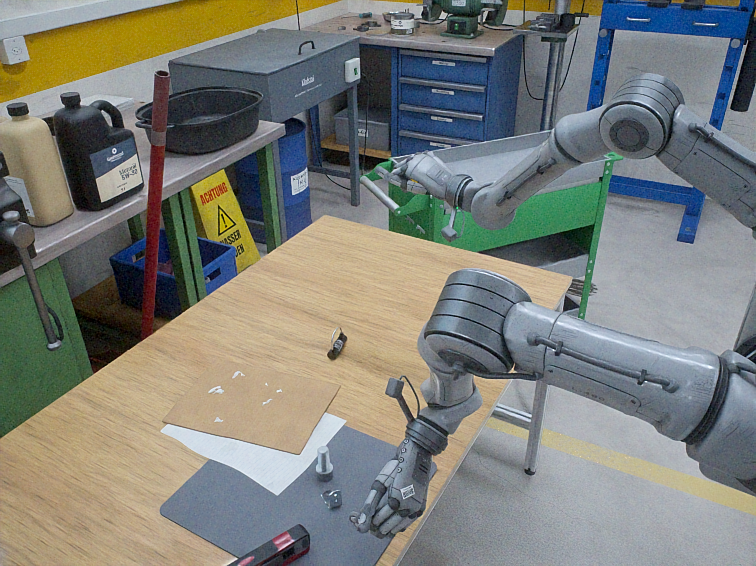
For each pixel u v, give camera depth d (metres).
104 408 1.340
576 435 2.249
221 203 3.026
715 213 3.686
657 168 3.902
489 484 2.074
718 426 0.550
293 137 3.204
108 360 2.428
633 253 3.314
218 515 1.108
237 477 1.177
